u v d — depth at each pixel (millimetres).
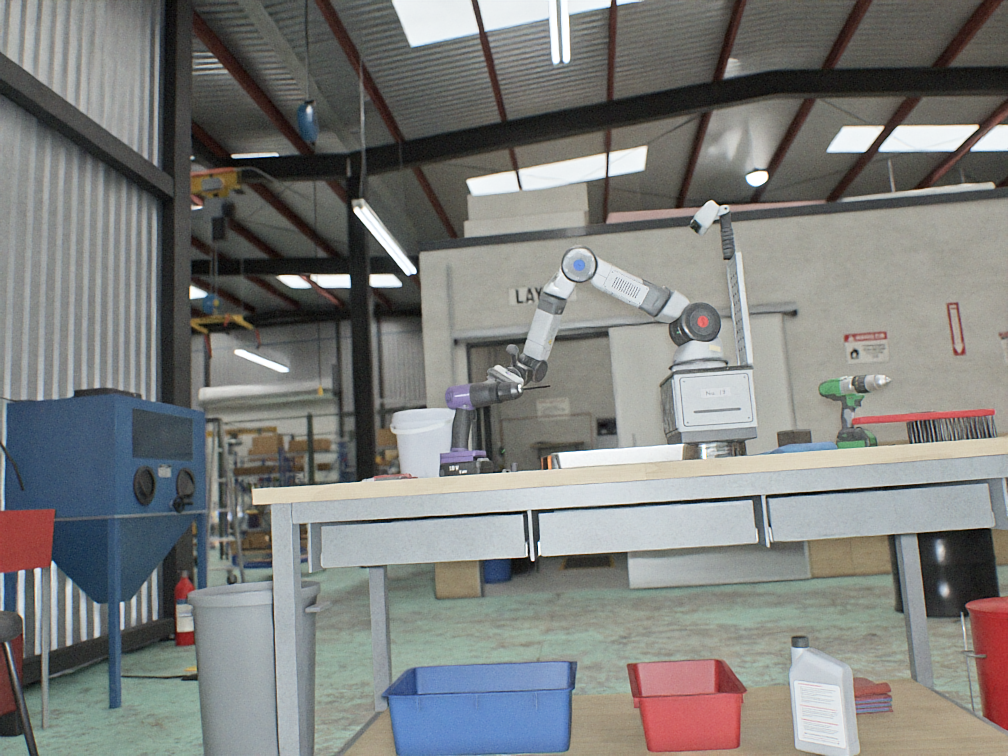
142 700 3598
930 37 10003
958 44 9935
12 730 3066
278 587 1824
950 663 3304
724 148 13522
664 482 1759
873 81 10492
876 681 2395
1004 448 1650
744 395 2021
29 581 4129
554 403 11410
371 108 10483
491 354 11233
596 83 10713
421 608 6176
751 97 10658
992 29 9779
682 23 9528
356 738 2245
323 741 2836
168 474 4085
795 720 1853
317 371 21492
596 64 10205
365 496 1799
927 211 6644
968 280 6525
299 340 21675
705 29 9731
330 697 3487
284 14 8236
